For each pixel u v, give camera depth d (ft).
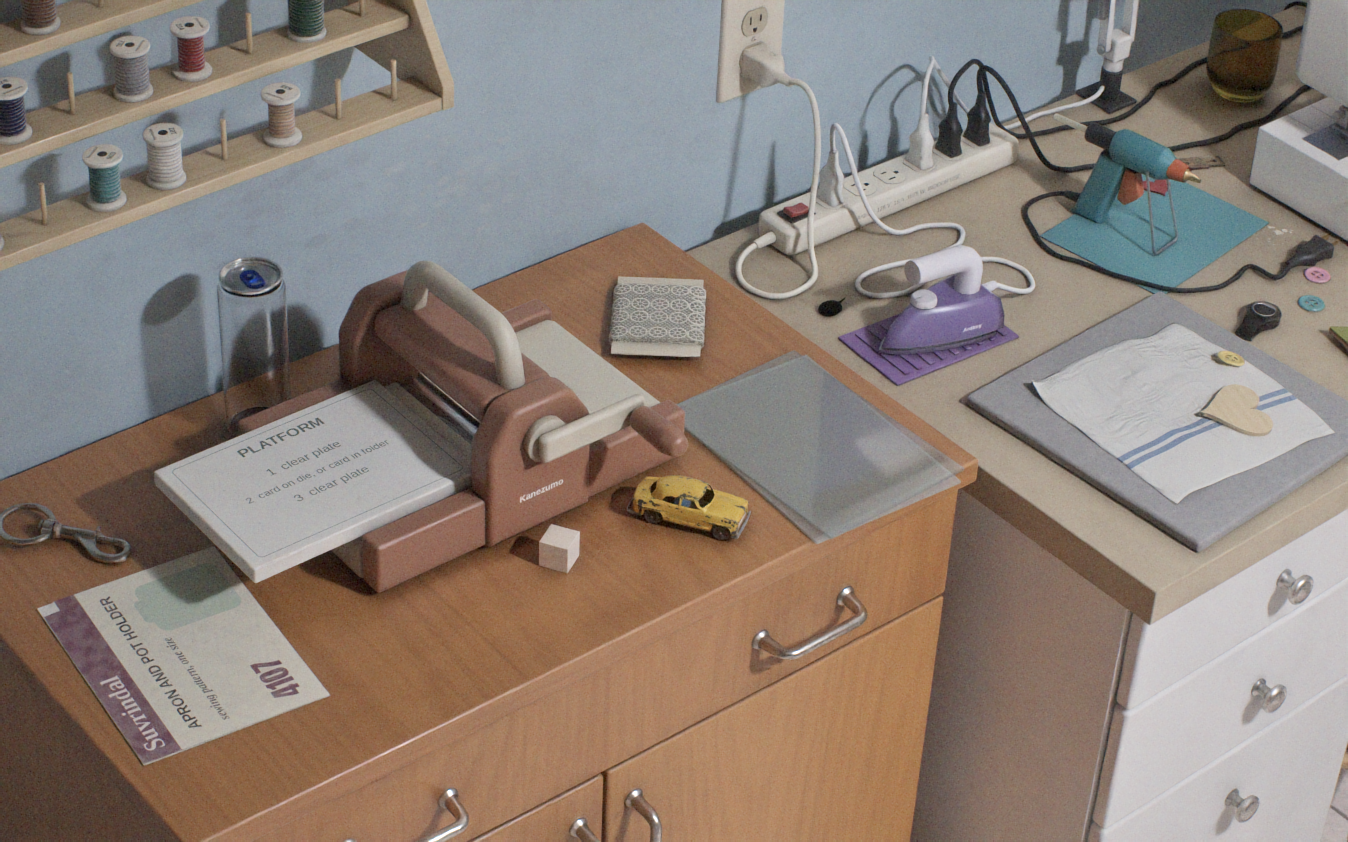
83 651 6.961
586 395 7.700
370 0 7.375
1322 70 8.880
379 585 7.156
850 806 8.352
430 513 7.206
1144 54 10.172
